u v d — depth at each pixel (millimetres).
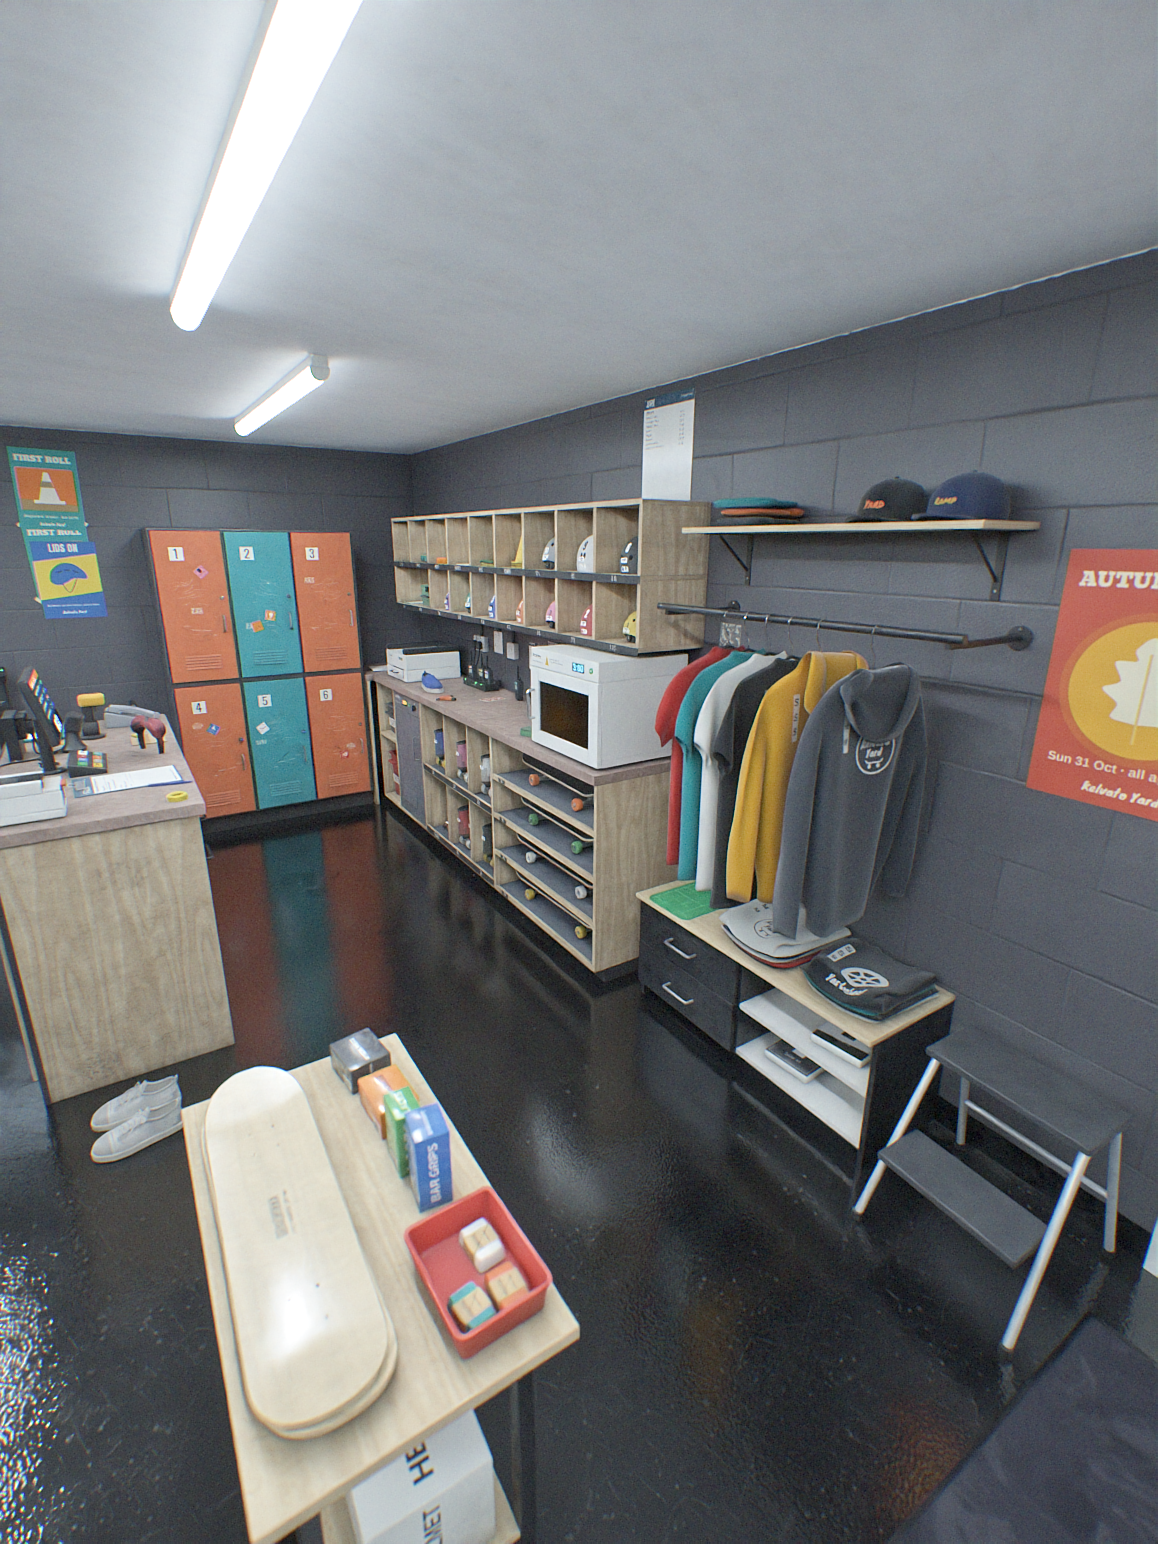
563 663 2829
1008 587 1856
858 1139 2103
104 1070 2394
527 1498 1189
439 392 2983
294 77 854
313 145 1140
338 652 4624
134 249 1546
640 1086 2415
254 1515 860
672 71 958
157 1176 2064
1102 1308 1717
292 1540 1311
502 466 3955
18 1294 1738
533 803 3408
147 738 3100
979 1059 1861
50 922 2206
